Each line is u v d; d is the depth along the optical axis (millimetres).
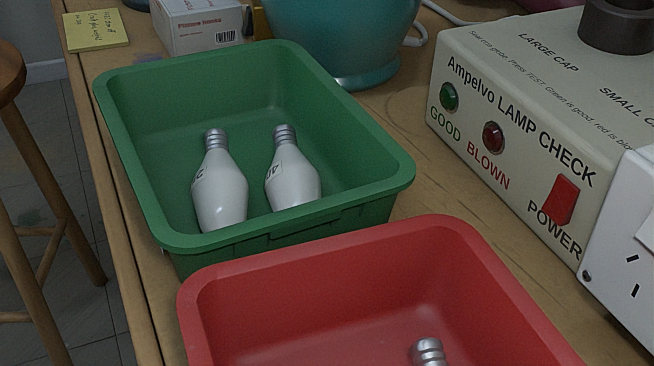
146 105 430
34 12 2063
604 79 380
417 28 598
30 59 2145
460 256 304
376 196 325
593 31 409
